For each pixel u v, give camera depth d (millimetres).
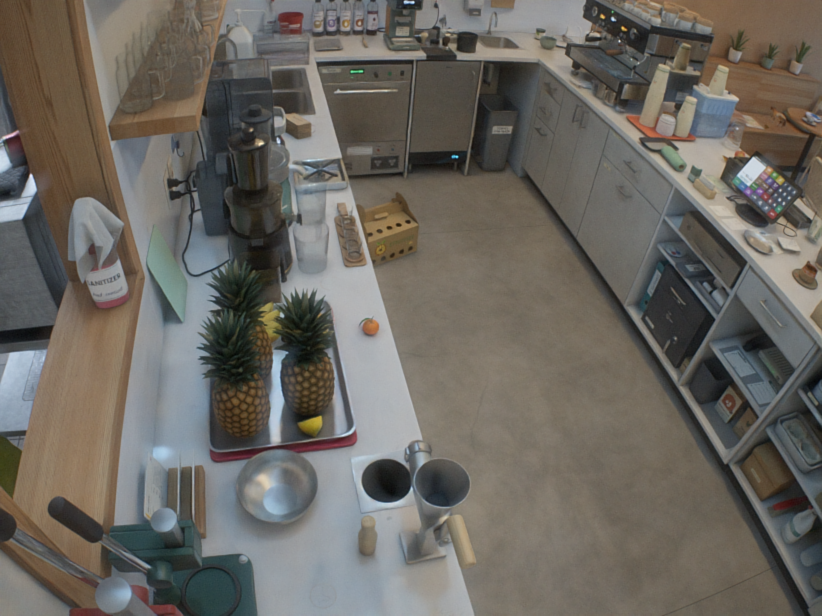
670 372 2567
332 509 1135
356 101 3444
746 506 2138
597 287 3186
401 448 1260
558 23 3934
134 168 1262
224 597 956
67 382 975
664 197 2479
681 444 2393
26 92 866
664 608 1821
